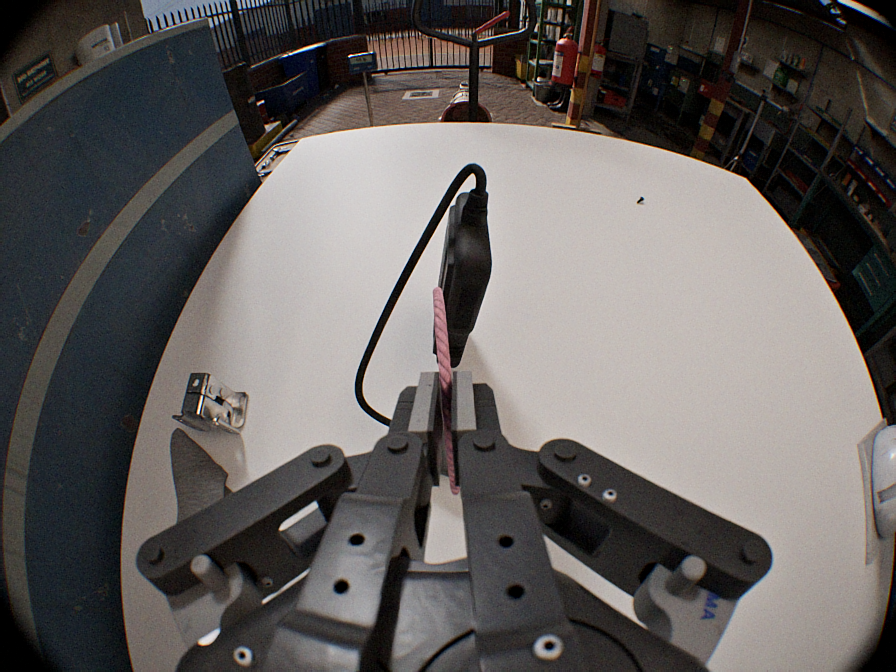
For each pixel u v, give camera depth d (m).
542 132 0.554
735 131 2.264
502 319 0.290
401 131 0.552
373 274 0.324
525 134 0.542
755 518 0.161
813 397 0.218
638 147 0.555
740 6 0.737
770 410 0.220
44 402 0.101
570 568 0.170
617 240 0.358
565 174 0.448
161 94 0.202
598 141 0.548
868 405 0.183
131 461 0.192
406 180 0.432
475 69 0.736
